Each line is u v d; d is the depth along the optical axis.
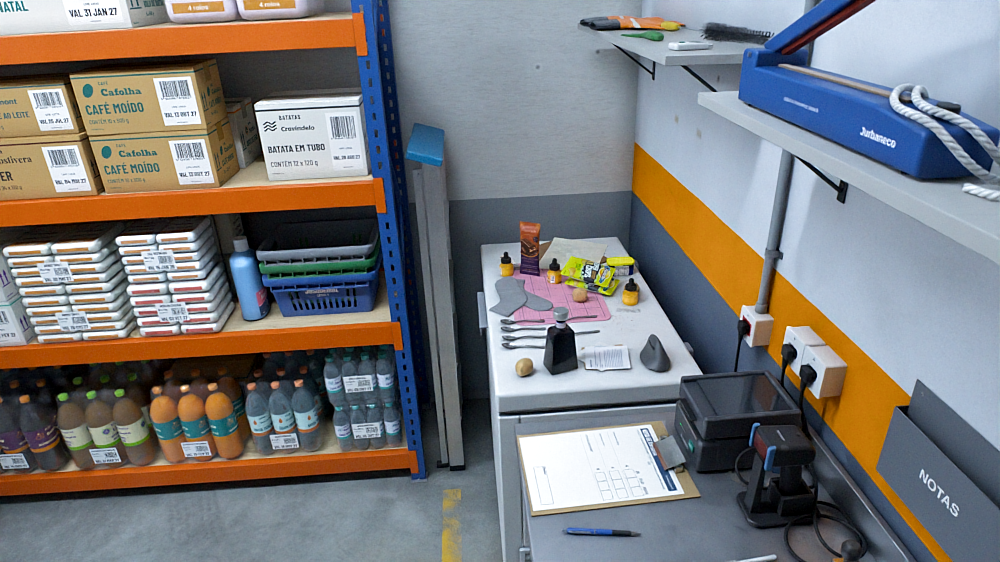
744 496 1.181
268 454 2.454
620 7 2.259
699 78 1.362
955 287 0.868
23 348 2.113
